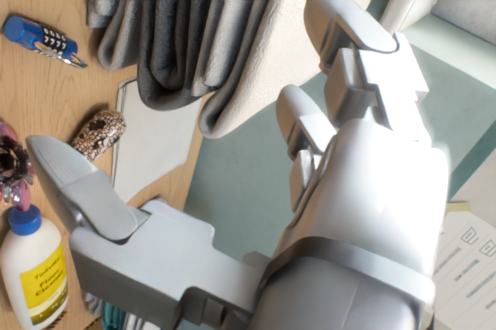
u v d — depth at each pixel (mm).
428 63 558
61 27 417
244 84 365
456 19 661
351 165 115
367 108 139
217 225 960
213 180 902
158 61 414
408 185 113
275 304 103
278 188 805
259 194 841
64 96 473
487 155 565
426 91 145
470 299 671
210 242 126
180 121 715
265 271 113
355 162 116
